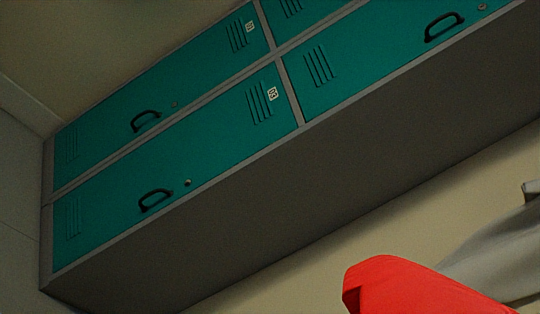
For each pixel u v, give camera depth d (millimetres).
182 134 1699
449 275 1435
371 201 1748
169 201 1587
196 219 1622
